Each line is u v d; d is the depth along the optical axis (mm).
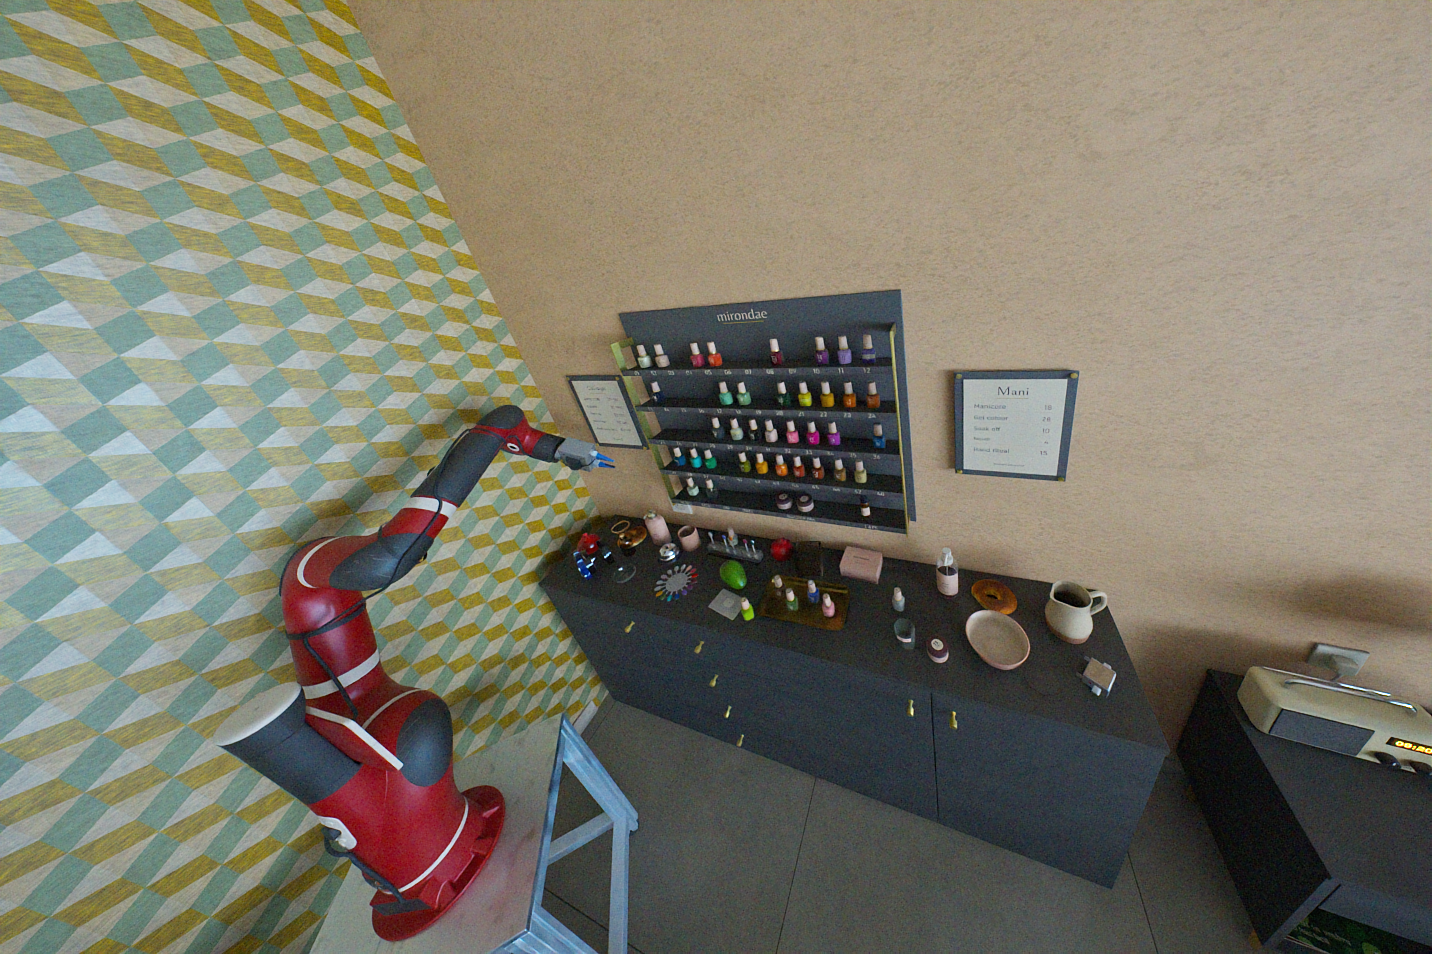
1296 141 561
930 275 800
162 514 720
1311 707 782
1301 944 818
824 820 1198
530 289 1184
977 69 638
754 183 833
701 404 1078
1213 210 621
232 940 779
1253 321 665
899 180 743
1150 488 844
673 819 1245
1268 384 697
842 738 1073
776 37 707
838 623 1000
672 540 1383
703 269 963
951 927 986
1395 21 491
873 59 676
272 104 848
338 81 942
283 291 857
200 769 750
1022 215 705
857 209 789
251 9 825
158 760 711
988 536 1037
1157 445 802
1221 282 656
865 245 815
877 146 731
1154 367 742
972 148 686
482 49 898
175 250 737
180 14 748
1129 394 777
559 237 1063
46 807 622
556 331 1227
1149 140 610
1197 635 964
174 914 722
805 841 1161
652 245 980
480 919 705
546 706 1391
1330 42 514
